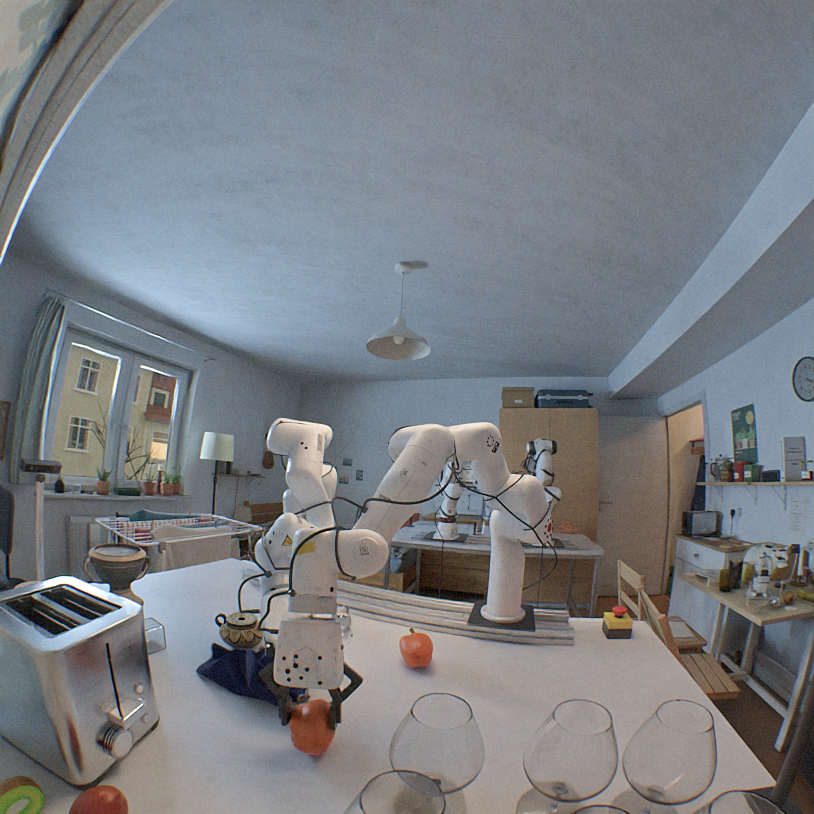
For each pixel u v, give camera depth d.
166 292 1.989
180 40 0.457
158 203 1.143
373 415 4.267
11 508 0.973
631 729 0.335
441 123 0.872
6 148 0.134
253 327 2.687
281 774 0.277
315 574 0.438
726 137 0.593
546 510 0.749
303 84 0.707
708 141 0.644
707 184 0.823
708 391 2.110
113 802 0.125
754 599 0.865
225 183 1.109
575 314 2.148
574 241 1.407
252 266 1.777
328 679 0.369
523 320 2.347
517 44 0.545
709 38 0.328
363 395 4.362
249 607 0.812
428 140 0.951
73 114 0.128
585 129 0.790
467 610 0.871
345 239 1.561
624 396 3.229
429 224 1.428
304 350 3.261
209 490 3.094
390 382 4.268
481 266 1.739
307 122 0.863
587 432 2.886
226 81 0.643
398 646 0.697
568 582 2.603
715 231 1.045
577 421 2.933
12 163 0.136
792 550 0.696
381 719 0.428
